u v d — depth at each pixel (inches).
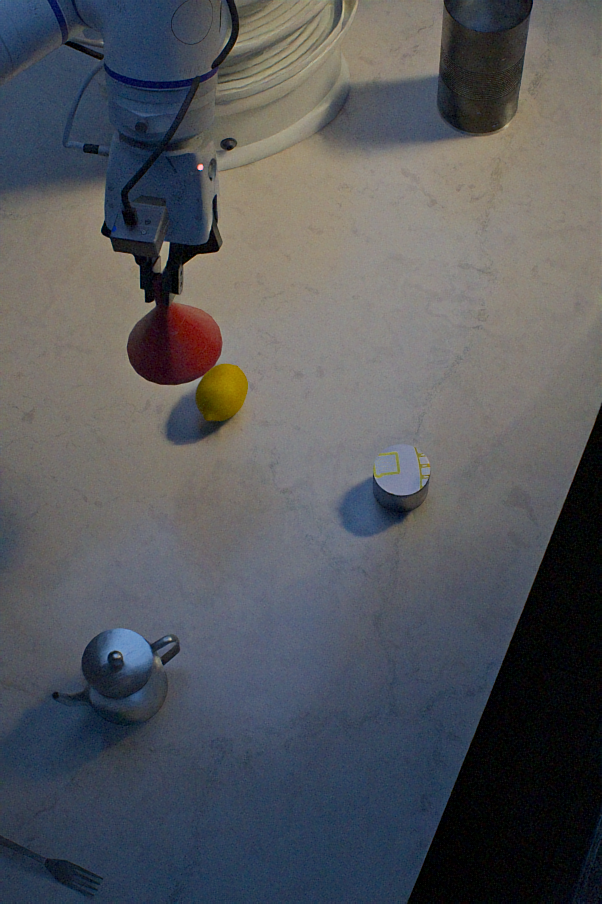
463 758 66.03
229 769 65.95
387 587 69.23
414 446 72.01
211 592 69.22
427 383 73.33
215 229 60.00
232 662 67.89
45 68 81.17
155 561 69.84
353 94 80.21
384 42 81.58
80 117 79.83
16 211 77.52
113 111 56.58
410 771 65.83
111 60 55.24
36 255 76.45
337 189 77.81
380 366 73.72
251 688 67.40
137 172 54.95
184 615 68.79
